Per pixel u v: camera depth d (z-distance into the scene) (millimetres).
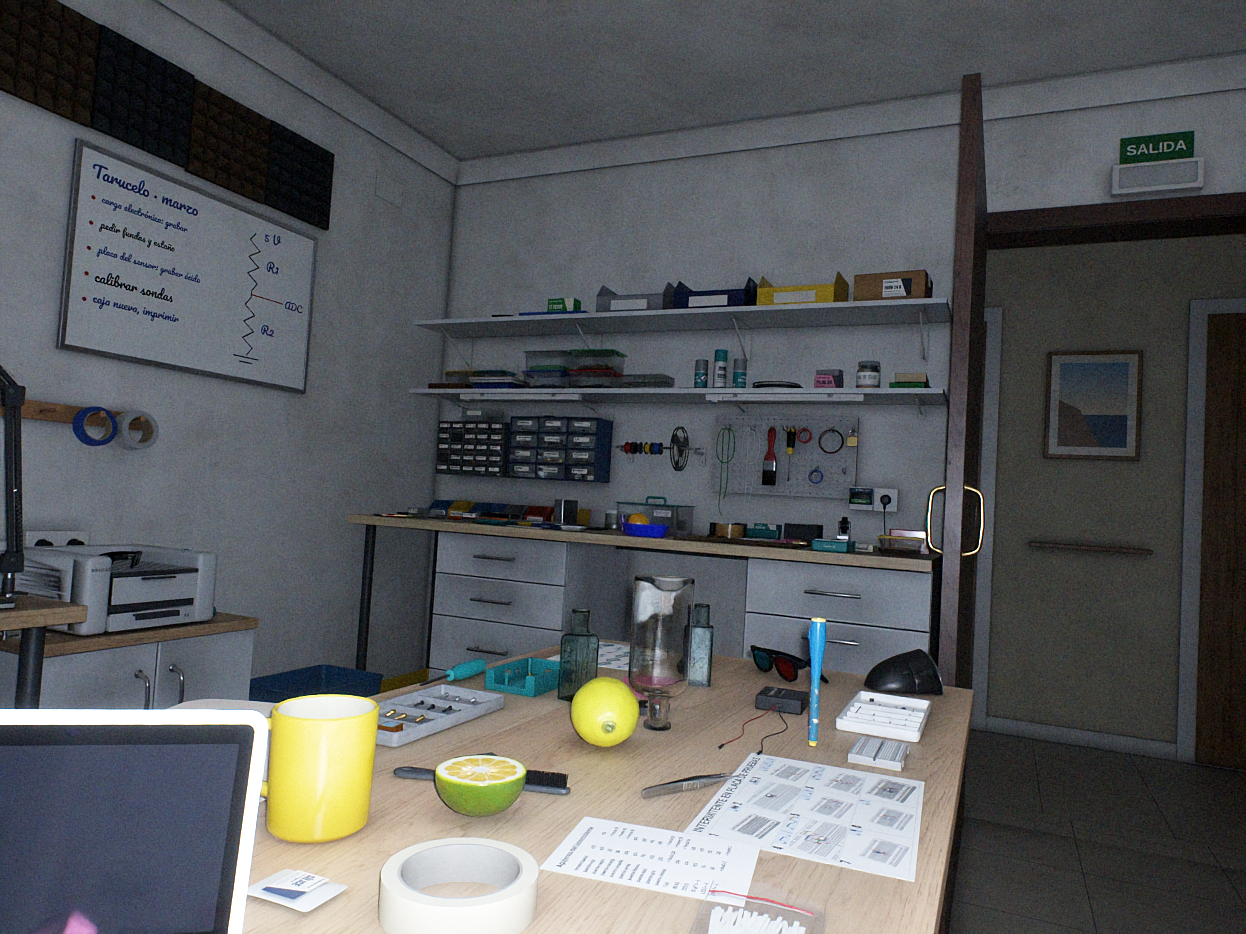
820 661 954
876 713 1101
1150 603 3813
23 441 2247
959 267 1917
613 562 3286
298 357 3096
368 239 3421
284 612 3090
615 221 3576
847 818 732
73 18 2292
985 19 2523
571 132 3475
